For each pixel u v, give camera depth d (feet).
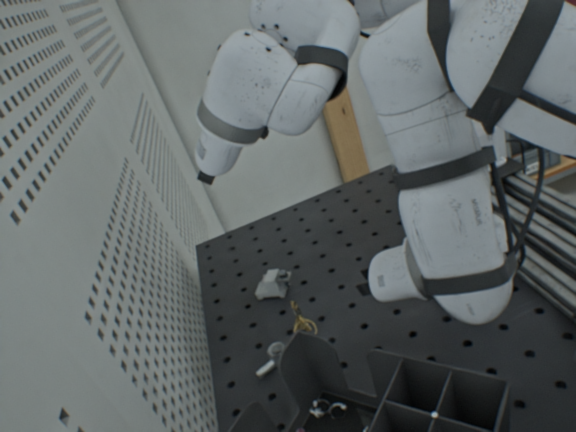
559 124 0.909
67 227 1.678
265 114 1.571
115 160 2.663
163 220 3.262
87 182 2.068
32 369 1.150
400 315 2.207
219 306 2.701
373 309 2.296
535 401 1.662
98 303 1.679
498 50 0.887
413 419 1.452
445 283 1.423
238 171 6.688
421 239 1.388
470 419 1.569
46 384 1.181
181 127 6.230
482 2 0.952
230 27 5.824
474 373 1.442
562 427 1.559
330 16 1.608
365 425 1.778
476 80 0.935
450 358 1.923
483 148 1.530
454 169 1.305
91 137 2.389
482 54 0.905
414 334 2.116
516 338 1.903
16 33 1.937
